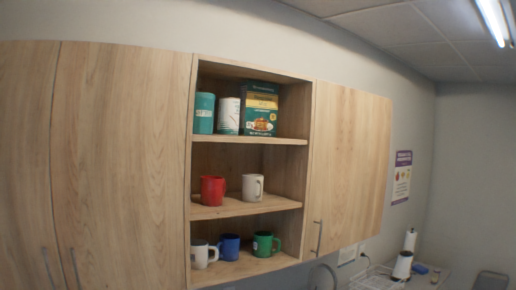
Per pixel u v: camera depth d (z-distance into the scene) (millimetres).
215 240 1280
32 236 578
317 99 1175
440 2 1059
